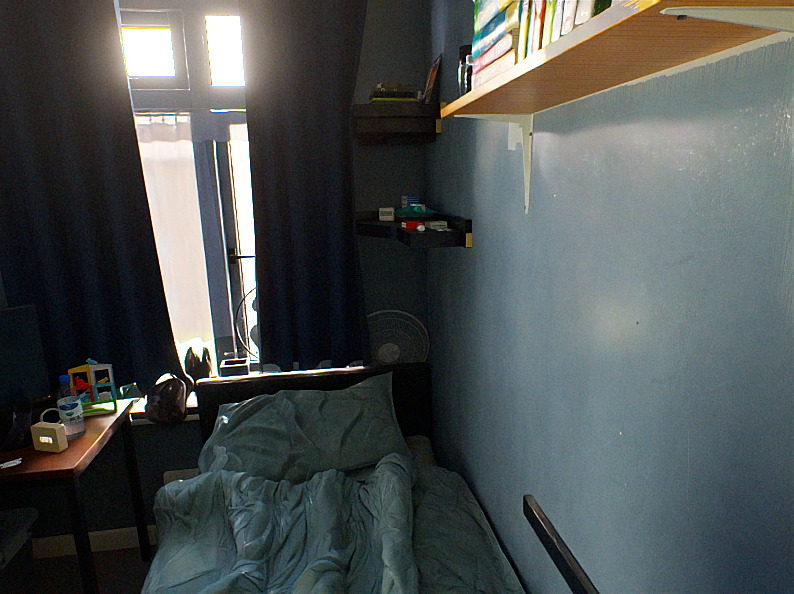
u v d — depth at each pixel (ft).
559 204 3.129
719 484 1.958
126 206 6.137
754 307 1.751
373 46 6.507
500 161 4.091
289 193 6.313
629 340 2.487
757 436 1.770
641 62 1.969
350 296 6.932
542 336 3.488
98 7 5.668
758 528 1.789
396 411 7.217
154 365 6.621
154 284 6.612
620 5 1.442
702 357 2.008
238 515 5.000
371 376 7.047
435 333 6.918
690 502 2.125
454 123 5.370
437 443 7.213
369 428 6.303
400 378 7.118
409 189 6.965
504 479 4.445
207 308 7.183
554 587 3.533
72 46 5.850
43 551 7.234
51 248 6.042
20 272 6.224
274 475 5.796
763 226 1.697
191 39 6.672
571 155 2.946
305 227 6.437
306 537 4.941
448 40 5.414
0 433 5.876
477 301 4.928
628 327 2.489
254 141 6.430
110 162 5.900
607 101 2.554
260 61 5.903
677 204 2.098
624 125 2.426
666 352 2.220
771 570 1.745
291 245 6.512
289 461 5.873
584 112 2.777
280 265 6.436
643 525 2.461
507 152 3.930
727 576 1.945
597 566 2.925
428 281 7.179
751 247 1.749
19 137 5.713
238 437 6.031
